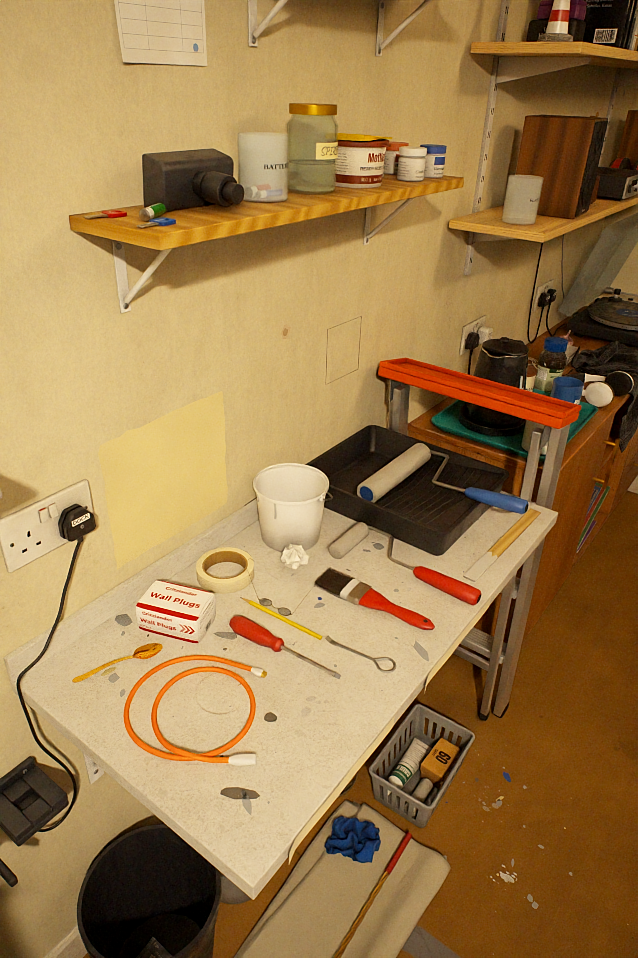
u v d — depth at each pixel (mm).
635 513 2900
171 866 1392
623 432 2207
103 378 961
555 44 1339
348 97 1188
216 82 949
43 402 895
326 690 998
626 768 1813
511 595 1646
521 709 1974
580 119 1562
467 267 1789
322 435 1497
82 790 1231
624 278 2734
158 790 852
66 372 908
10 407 859
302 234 1211
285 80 1054
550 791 1747
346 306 1403
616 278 2752
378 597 1159
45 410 902
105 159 851
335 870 1537
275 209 907
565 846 1622
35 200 796
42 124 773
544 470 1443
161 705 966
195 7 880
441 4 1320
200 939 1176
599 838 1642
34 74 747
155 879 1407
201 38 902
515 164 1842
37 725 1084
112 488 1042
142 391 1029
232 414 1220
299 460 1454
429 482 1438
